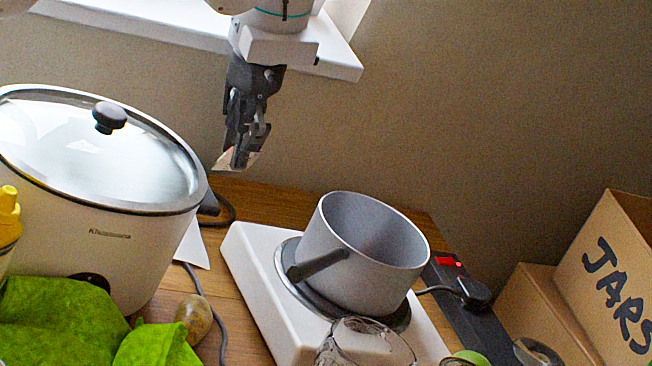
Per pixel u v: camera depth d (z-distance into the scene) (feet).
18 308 6.466
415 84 8.638
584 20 8.781
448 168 9.069
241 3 7.083
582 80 9.030
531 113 9.043
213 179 8.256
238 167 7.743
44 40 7.707
